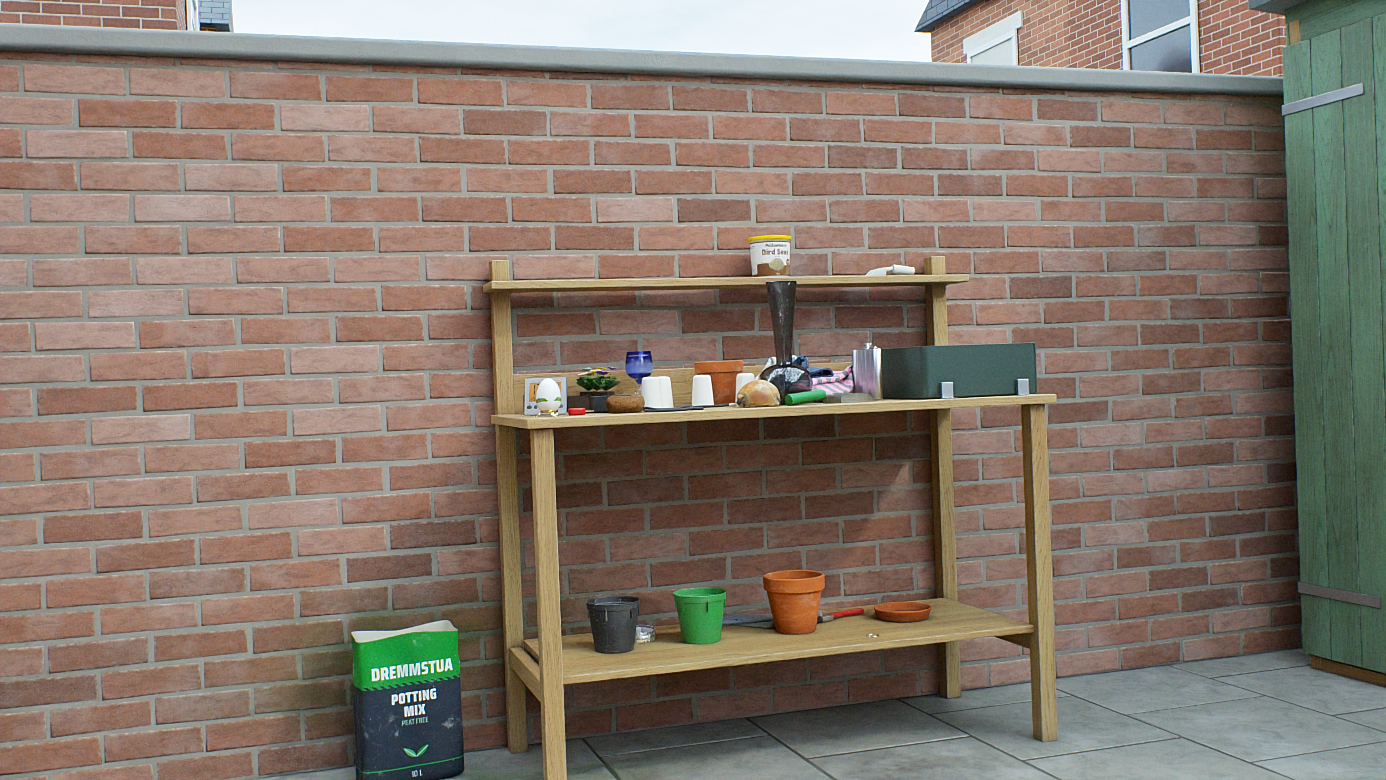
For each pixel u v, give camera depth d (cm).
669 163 346.7
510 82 333.7
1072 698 359.8
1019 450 379.0
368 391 322.3
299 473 317.3
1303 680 369.9
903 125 367.8
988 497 375.9
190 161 310.2
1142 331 392.2
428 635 306.2
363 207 322.3
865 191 364.5
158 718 307.2
